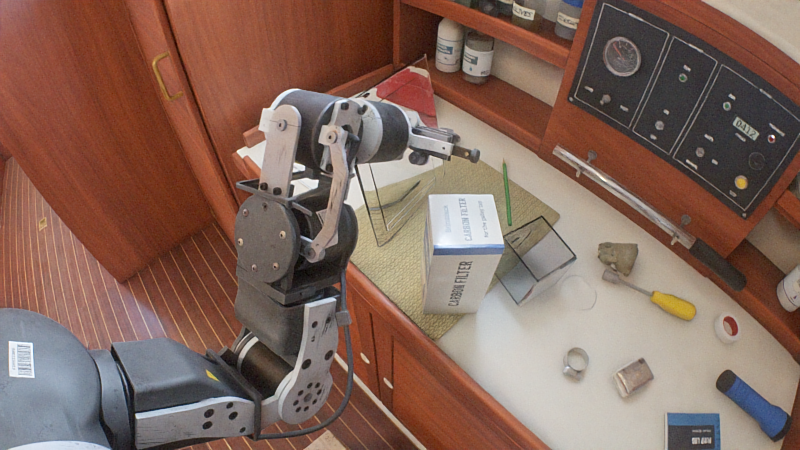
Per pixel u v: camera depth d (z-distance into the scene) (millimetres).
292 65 741
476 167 681
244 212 261
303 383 287
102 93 1018
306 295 275
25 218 1751
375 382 978
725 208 443
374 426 1170
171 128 1301
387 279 533
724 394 392
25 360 134
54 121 930
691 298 501
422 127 355
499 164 694
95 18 854
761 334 442
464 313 499
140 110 1163
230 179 805
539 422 404
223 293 1490
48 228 1701
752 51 306
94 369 170
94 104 1016
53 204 1068
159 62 768
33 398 122
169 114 1120
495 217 404
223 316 1422
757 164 365
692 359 435
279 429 1152
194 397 216
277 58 705
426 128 353
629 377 410
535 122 764
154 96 1174
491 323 493
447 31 805
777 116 314
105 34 911
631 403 407
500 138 744
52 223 1726
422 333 451
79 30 836
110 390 171
